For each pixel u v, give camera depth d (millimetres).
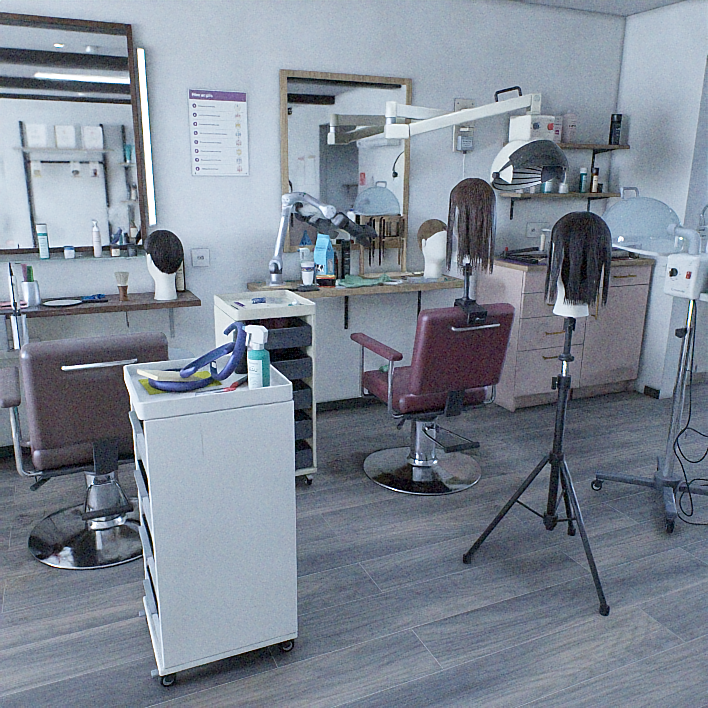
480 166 4052
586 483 3100
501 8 3850
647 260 4134
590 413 4020
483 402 3071
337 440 3579
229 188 3466
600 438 3636
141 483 1819
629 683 1876
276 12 3347
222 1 3232
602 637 2062
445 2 3701
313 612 2169
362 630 2085
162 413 1617
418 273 4003
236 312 2699
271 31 3359
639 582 2344
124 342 2165
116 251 3232
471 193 2537
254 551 1818
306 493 2980
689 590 2301
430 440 3146
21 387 3288
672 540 2618
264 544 1826
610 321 4160
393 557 2485
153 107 3222
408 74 3716
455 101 3864
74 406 2174
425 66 3746
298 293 3341
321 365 3941
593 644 2031
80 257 3200
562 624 2121
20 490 2985
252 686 1853
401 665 1937
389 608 2192
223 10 3243
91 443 2363
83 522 2632
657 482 2888
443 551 2528
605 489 3042
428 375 2741
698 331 4400
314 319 2858
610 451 3465
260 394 1711
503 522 2744
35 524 2697
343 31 3508
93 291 3316
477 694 1831
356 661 1952
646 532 2676
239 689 1842
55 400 2136
